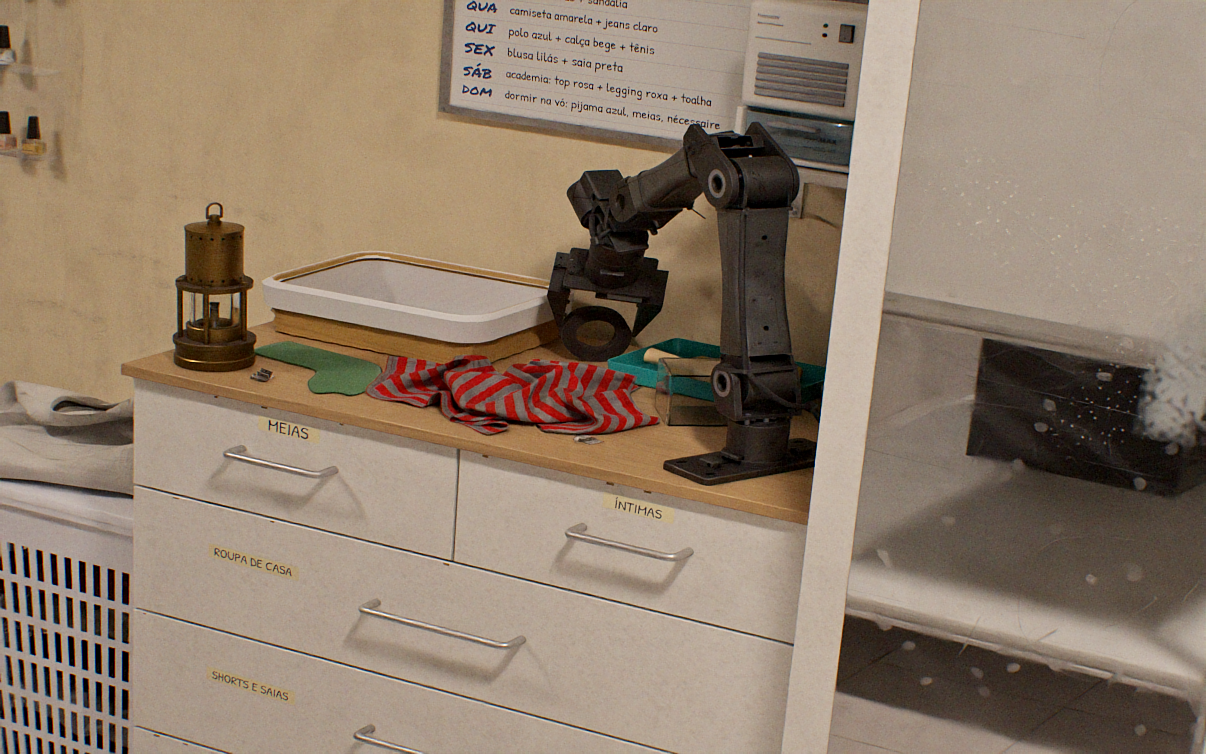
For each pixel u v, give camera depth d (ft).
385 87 11.340
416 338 10.629
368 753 10.510
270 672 10.636
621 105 10.736
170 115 11.986
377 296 11.508
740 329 9.268
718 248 10.767
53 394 12.049
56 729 11.945
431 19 11.110
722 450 9.554
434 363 10.560
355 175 11.571
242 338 10.423
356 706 10.461
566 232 11.113
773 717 9.466
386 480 10.013
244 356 10.434
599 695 9.831
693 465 9.431
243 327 10.403
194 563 10.654
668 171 9.659
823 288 10.582
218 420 10.343
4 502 11.508
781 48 9.763
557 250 11.165
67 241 12.548
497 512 9.796
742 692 9.499
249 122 11.771
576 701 9.895
